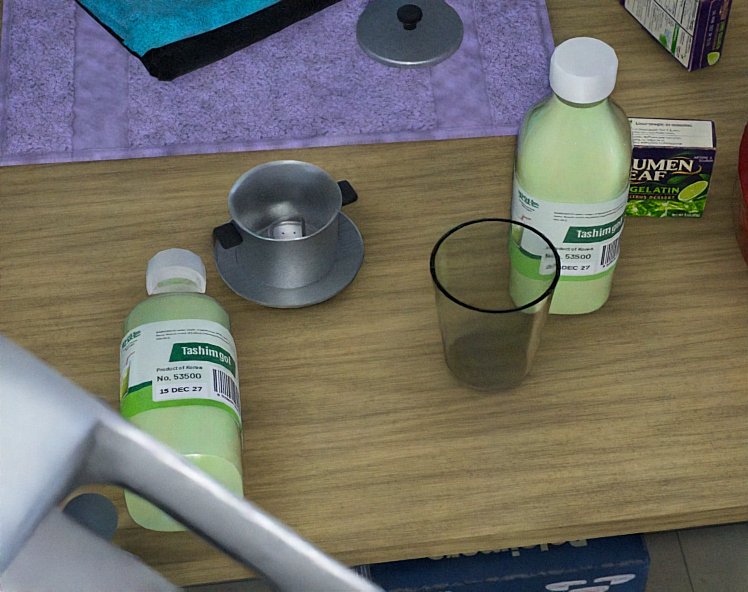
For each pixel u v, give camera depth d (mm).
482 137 1290
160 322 1106
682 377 1163
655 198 1226
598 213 1107
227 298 1204
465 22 1355
